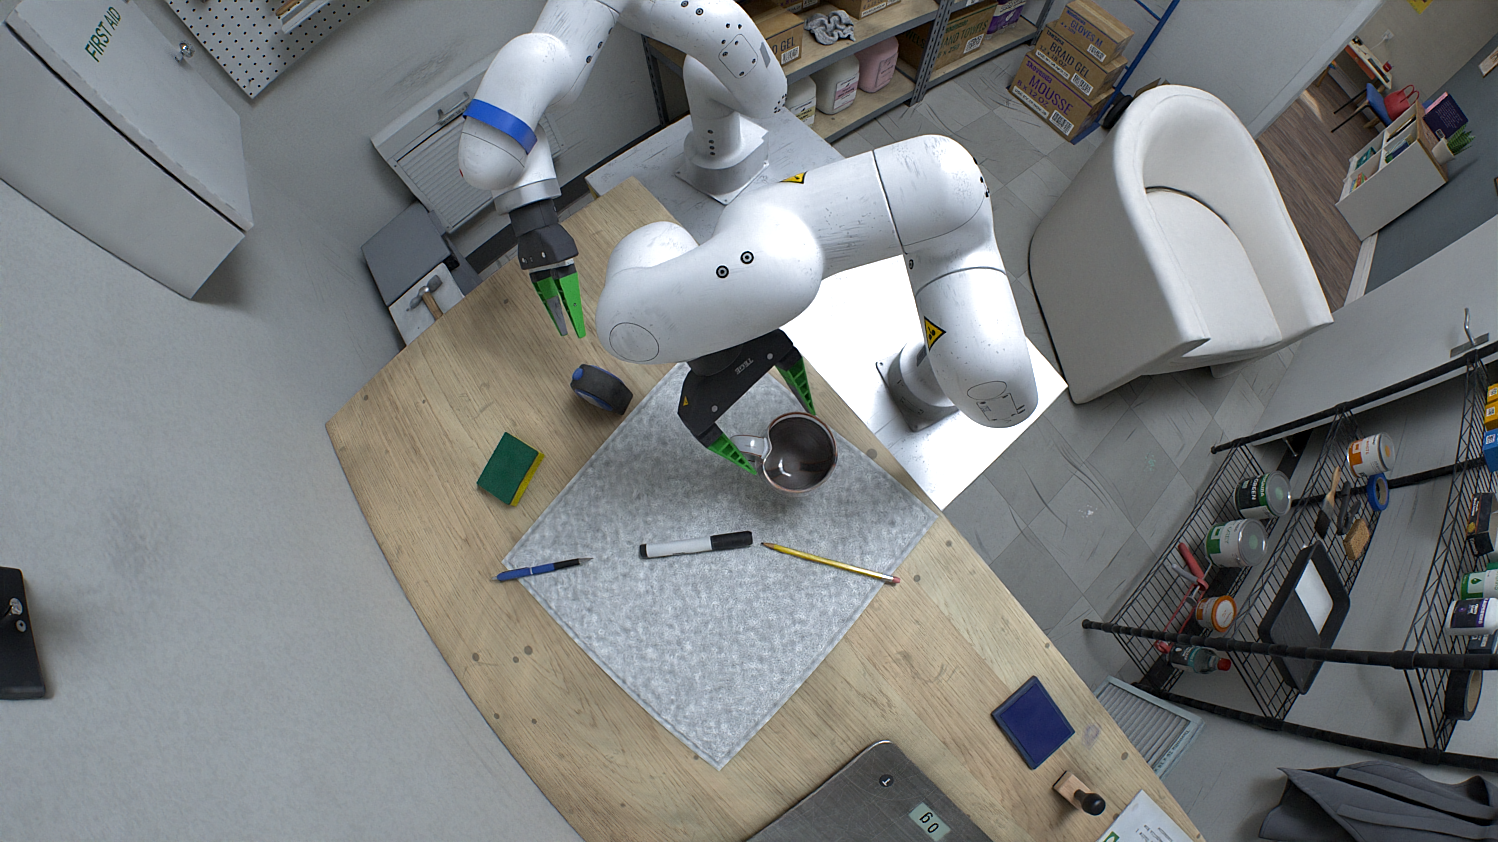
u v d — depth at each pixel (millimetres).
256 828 201
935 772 570
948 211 322
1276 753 742
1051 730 568
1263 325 1225
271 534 433
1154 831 527
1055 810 550
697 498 649
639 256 379
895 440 811
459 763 473
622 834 544
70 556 167
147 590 234
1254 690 958
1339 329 1449
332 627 443
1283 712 807
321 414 683
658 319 353
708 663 601
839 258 359
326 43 751
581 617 610
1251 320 1222
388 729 416
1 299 135
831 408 685
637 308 351
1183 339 1067
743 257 324
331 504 581
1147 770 558
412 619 595
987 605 624
